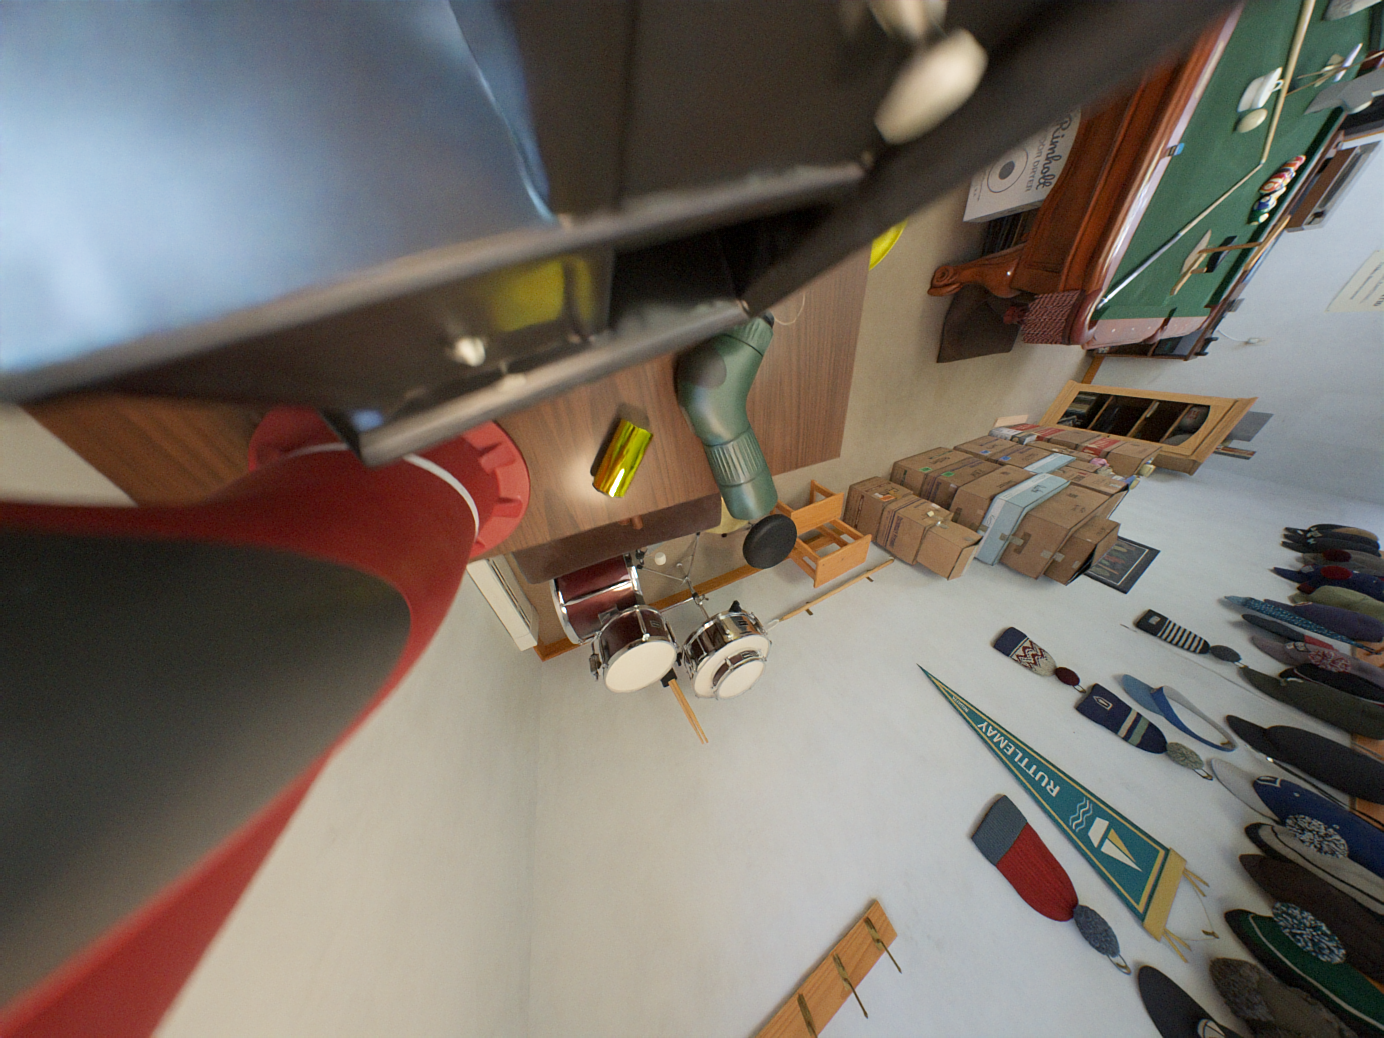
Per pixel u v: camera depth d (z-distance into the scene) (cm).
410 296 5.8
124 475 21.0
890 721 115.2
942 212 147.7
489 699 90.3
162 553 6.5
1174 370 289.4
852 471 206.9
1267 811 85.4
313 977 34.8
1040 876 78.4
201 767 5.7
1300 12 88.6
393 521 14.9
